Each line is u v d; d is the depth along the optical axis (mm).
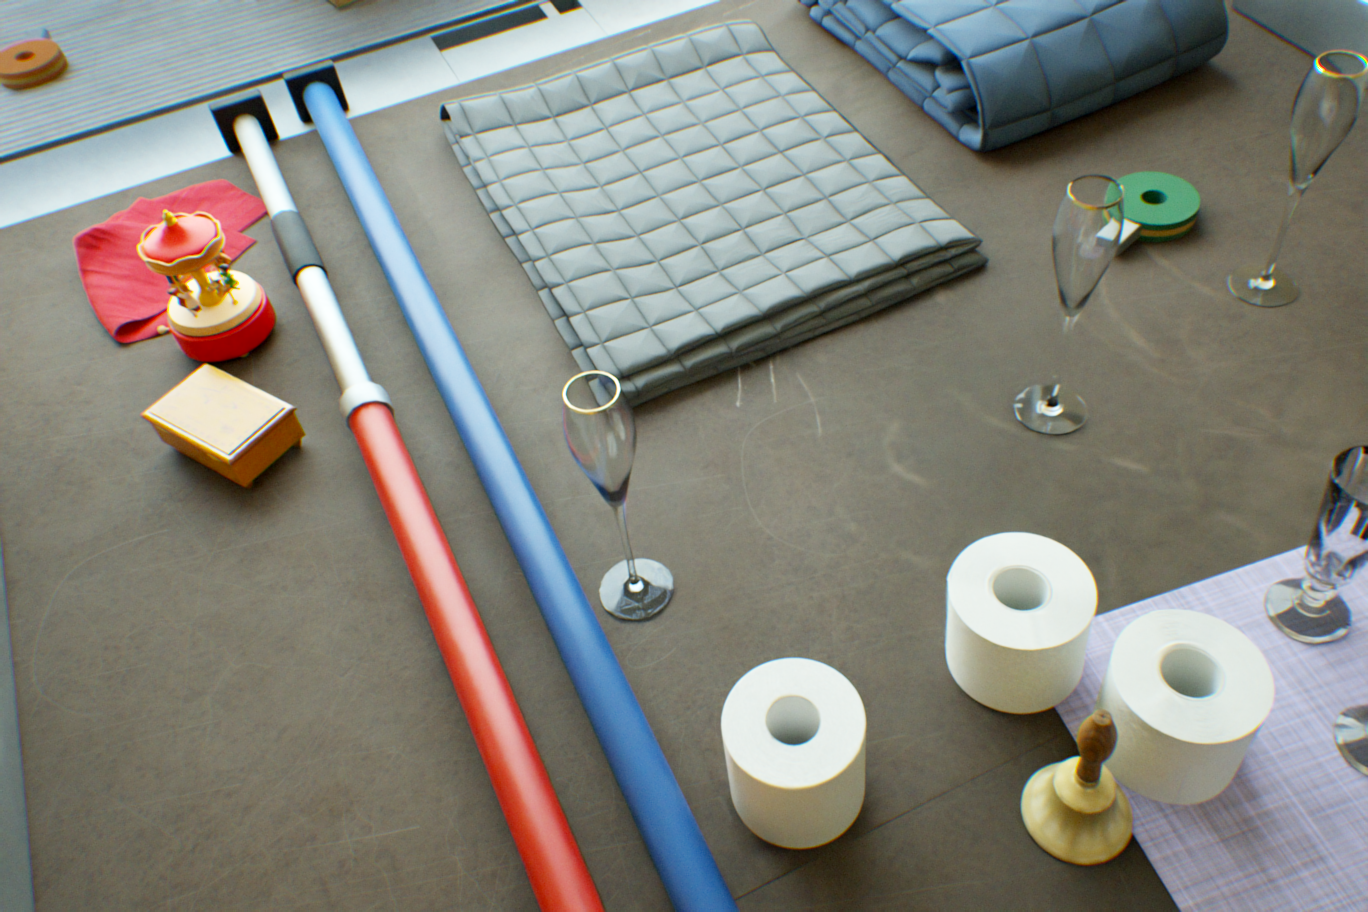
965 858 914
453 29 1816
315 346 1366
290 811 988
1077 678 986
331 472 1235
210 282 1298
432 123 1651
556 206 1450
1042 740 972
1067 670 952
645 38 1752
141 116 1735
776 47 1704
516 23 1852
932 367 1261
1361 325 1247
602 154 1537
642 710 1020
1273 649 1006
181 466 1259
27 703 1080
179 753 1033
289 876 951
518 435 1247
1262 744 952
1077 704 988
